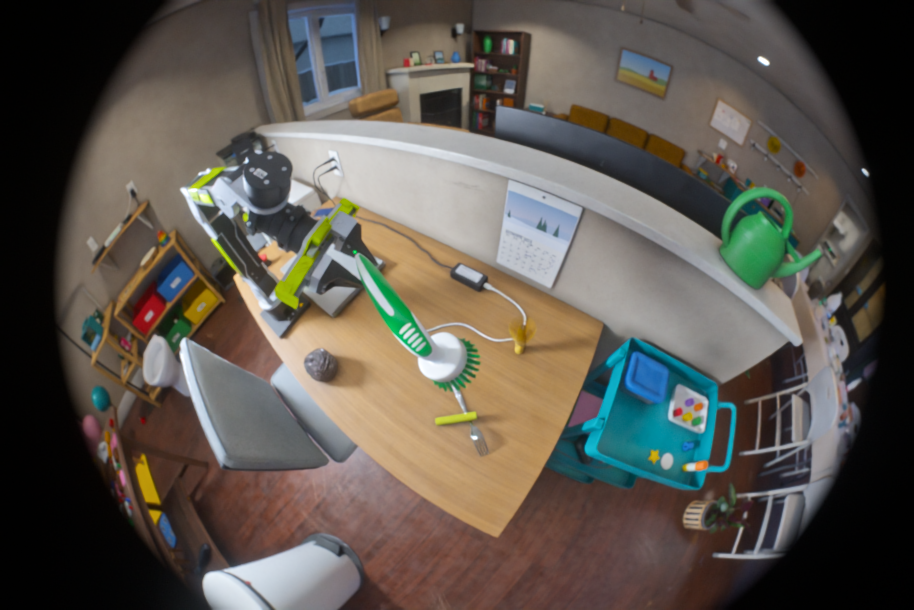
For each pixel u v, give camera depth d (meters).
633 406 0.484
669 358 0.508
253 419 0.407
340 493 0.802
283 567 0.275
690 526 0.511
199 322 1.227
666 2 0.671
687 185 0.513
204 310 1.267
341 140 0.686
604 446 0.430
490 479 0.389
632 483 0.538
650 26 1.281
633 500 0.757
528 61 2.553
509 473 0.396
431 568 0.596
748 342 0.336
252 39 0.719
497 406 0.490
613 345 0.660
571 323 0.623
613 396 0.458
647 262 0.437
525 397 0.502
